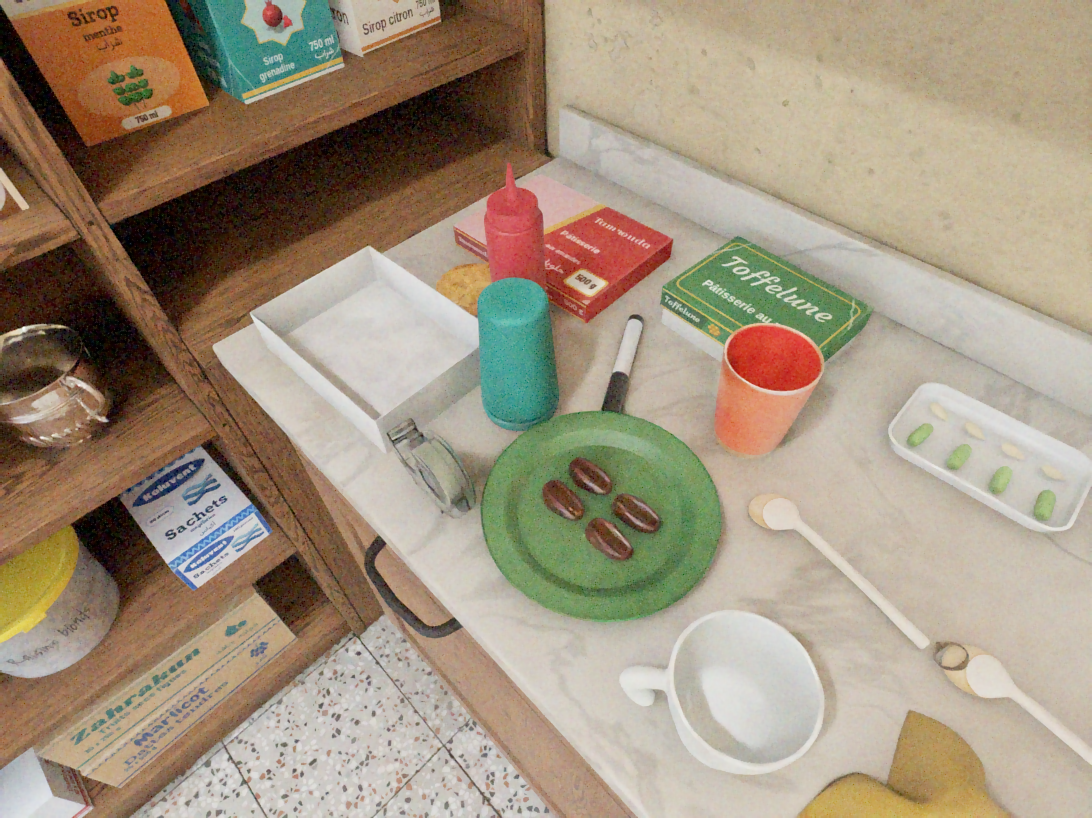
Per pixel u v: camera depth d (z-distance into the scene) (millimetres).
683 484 552
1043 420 604
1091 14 469
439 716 1265
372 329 703
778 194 733
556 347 681
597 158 879
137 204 608
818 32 607
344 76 749
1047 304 596
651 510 529
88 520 1087
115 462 769
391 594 623
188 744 1153
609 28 774
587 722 445
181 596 996
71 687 913
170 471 1063
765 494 548
